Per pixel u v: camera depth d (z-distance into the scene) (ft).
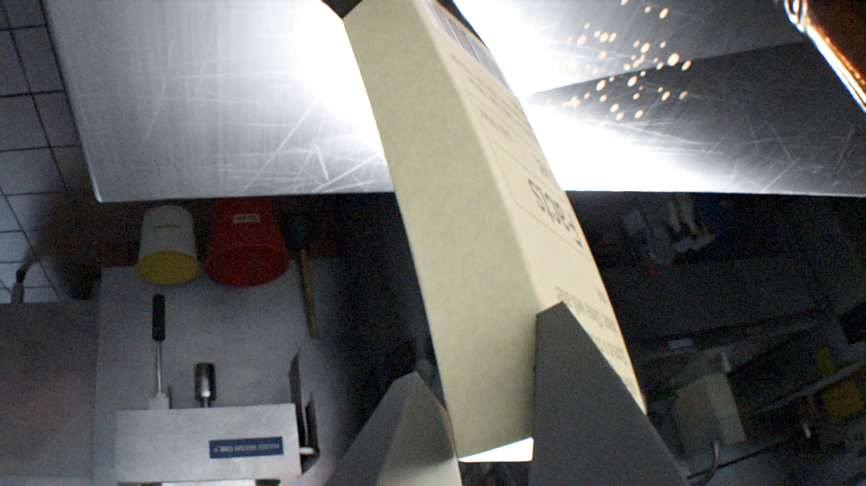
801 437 4.693
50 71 4.153
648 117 0.609
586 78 0.558
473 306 0.310
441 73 0.377
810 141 0.628
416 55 0.403
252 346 5.670
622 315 3.748
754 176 0.719
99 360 5.590
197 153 0.665
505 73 0.558
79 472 5.455
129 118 0.607
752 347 4.318
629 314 3.750
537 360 0.226
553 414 0.188
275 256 5.747
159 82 0.564
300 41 0.525
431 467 0.274
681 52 0.508
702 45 0.494
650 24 0.480
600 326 0.330
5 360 6.108
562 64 0.538
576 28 0.496
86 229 6.097
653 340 3.568
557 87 0.573
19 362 6.098
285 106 0.603
